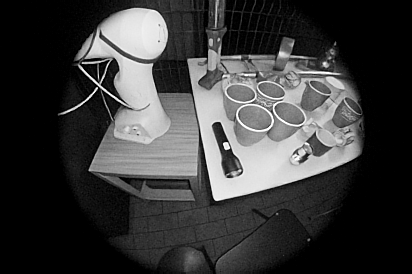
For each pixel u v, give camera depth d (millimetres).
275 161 309
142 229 778
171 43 1661
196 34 1700
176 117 565
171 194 792
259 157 314
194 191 588
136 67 290
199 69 551
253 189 270
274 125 297
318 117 408
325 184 990
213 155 313
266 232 442
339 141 334
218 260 388
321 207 880
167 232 781
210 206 891
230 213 868
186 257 687
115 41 232
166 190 805
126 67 281
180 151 468
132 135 489
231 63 596
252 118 327
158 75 1856
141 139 480
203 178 1008
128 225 762
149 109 415
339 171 1059
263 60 637
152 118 443
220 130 321
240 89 358
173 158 450
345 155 322
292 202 912
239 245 417
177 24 1485
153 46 252
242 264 379
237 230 805
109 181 490
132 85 330
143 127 434
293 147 334
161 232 778
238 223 830
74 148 440
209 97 441
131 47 242
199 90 462
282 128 285
